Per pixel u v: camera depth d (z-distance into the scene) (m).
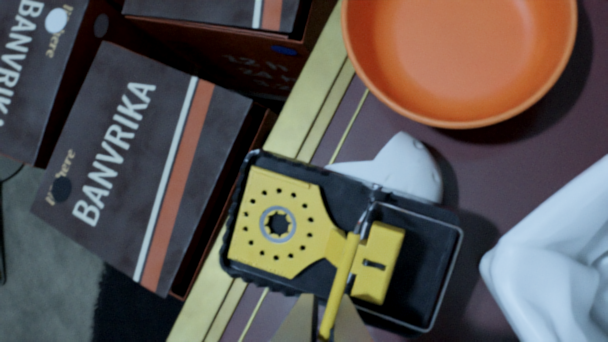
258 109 0.640
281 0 0.580
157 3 0.626
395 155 0.347
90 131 0.624
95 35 0.684
